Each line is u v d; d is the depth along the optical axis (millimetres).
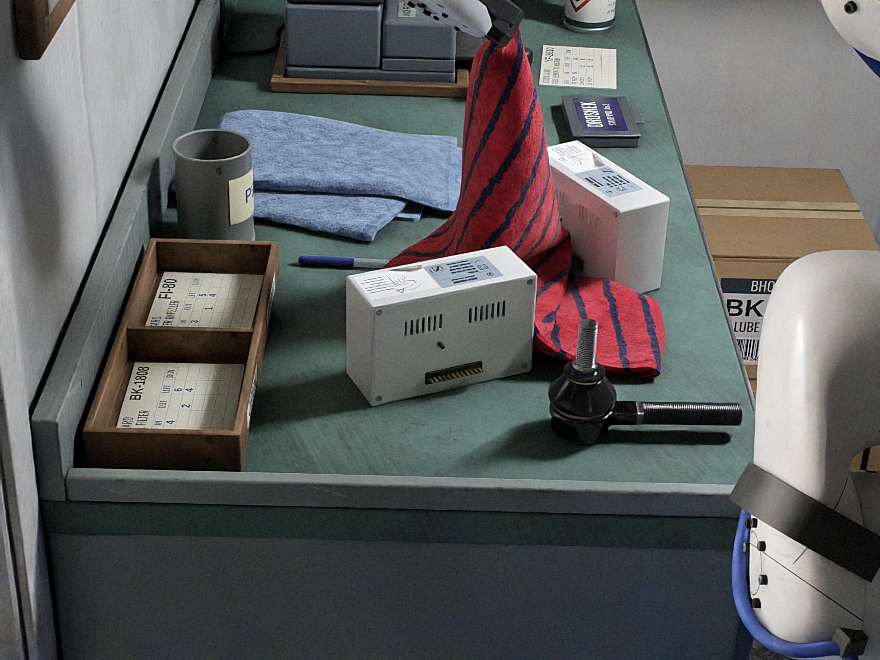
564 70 1924
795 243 2276
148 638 1237
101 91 1379
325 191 1577
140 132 1569
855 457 2374
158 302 1408
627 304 1395
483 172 1339
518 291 1291
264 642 1238
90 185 1344
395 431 1256
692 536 1178
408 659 1246
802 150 2615
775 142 2608
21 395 1100
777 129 2597
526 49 1785
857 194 2654
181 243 1448
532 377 1329
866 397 751
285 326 1391
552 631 1230
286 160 1610
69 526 1178
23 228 1126
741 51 2530
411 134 1707
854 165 2628
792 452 757
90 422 1194
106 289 1297
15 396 1084
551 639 1234
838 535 747
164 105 1625
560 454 1235
